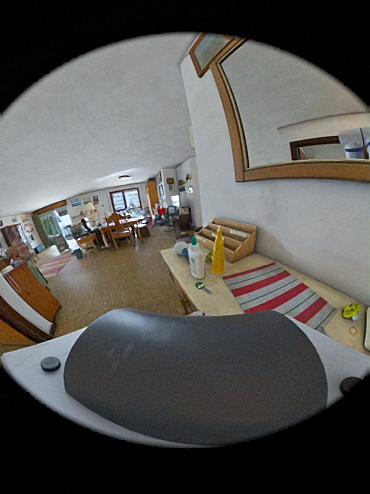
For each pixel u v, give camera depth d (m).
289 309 0.147
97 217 3.736
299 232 0.230
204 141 0.416
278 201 0.263
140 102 0.492
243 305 0.190
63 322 0.563
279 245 0.300
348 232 0.108
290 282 0.213
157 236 3.141
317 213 0.171
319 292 0.152
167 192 3.672
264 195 0.298
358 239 0.087
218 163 0.413
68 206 3.719
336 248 0.140
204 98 0.242
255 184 0.311
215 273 0.307
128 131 0.988
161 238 2.935
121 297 1.052
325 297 0.132
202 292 0.247
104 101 0.324
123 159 1.940
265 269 0.286
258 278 0.258
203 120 0.341
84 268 1.654
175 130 1.194
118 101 0.391
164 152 2.031
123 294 1.100
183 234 2.326
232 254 0.333
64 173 1.430
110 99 0.328
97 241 2.359
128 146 1.433
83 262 1.890
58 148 0.653
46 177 1.141
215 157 0.411
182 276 0.313
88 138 0.804
